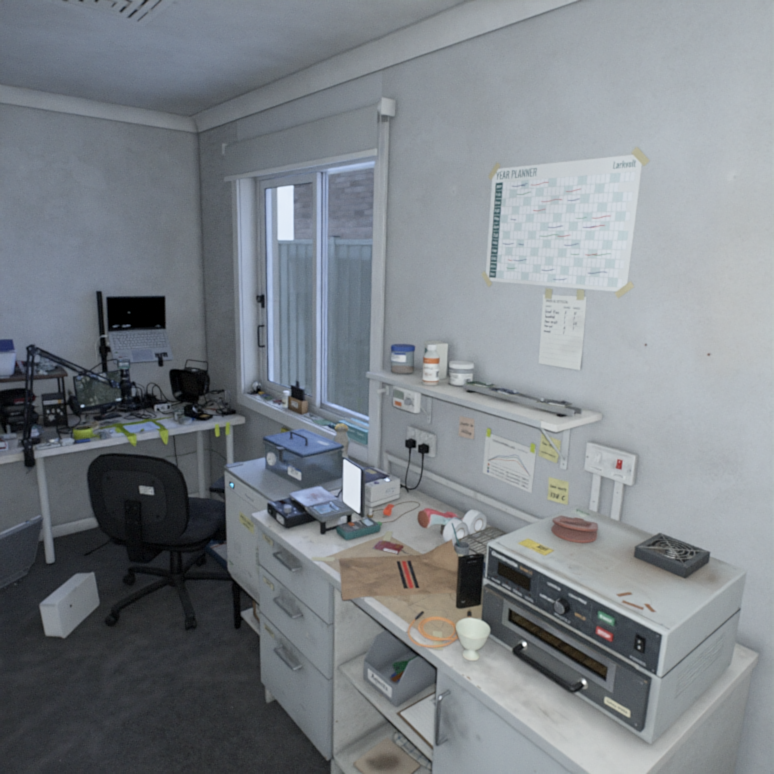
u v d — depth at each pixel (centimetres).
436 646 138.8
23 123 301.5
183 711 219.2
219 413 346.9
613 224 158.5
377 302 238.1
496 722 126.7
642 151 150.3
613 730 116.2
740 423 139.7
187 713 218.4
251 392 344.7
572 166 166.0
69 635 259.9
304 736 209.6
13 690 227.0
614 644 114.7
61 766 194.6
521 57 174.9
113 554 329.3
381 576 168.7
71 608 263.2
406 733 158.1
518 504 195.3
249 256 333.2
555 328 176.3
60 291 326.0
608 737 114.4
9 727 209.6
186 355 377.8
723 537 145.7
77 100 310.5
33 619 270.2
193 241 367.3
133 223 343.4
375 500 214.5
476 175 193.3
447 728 139.7
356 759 187.5
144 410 328.5
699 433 147.3
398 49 211.9
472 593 154.5
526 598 130.7
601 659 115.4
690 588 121.3
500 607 135.0
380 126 224.5
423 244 216.2
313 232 289.1
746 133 131.9
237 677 237.5
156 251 354.4
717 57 134.7
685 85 140.6
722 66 134.1
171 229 357.6
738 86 132.1
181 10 192.3
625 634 112.6
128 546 248.5
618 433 164.4
